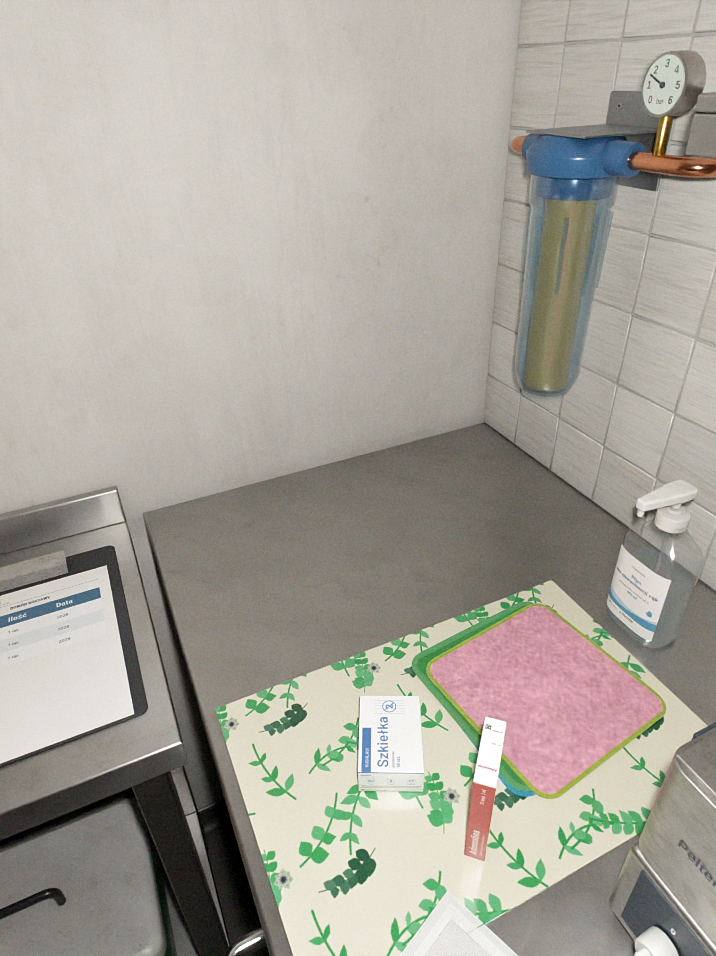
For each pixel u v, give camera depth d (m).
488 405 1.180
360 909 0.513
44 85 0.686
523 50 0.875
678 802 0.392
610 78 0.758
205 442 0.982
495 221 1.008
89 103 0.710
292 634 0.769
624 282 0.817
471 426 1.199
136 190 0.773
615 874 0.532
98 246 0.785
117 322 0.839
